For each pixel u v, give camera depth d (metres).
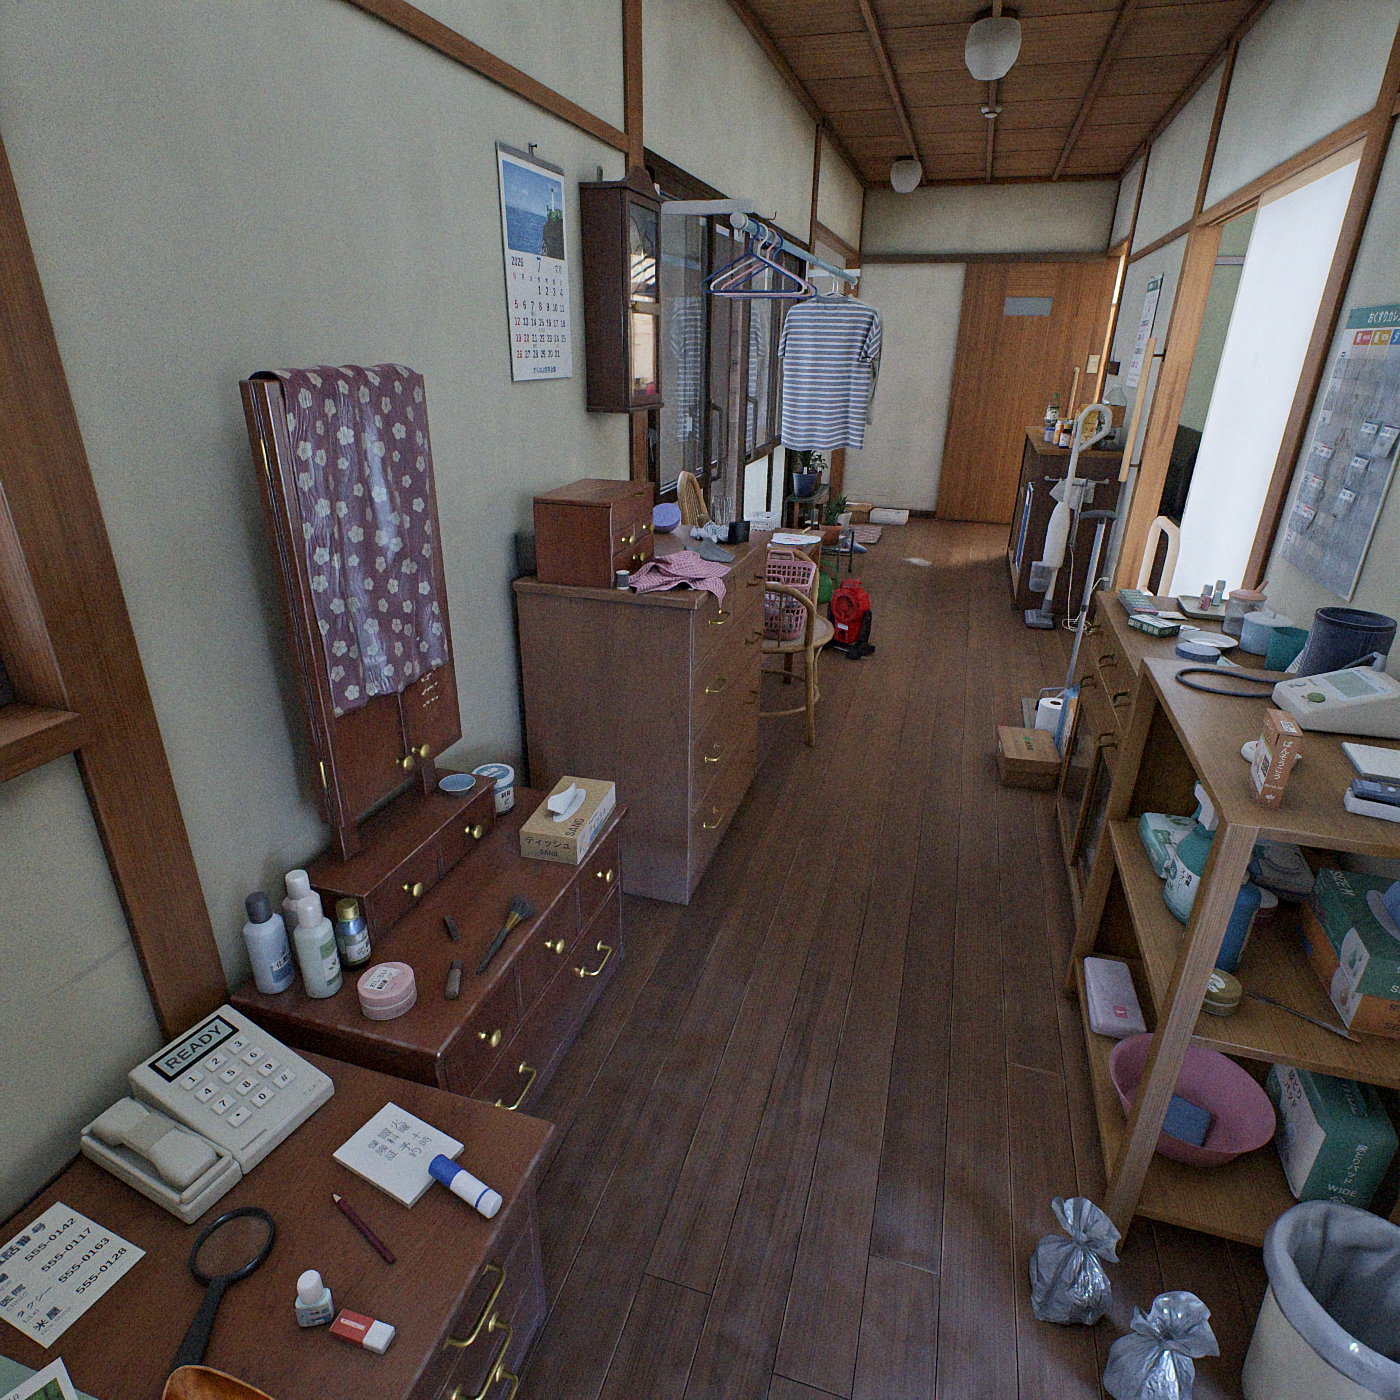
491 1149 1.144
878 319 4.291
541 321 2.081
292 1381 0.887
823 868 2.472
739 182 3.519
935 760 3.128
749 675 2.671
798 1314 1.335
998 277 6.633
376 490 1.372
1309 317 2.298
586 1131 1.638
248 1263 0.983
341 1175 1.105
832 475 7.629
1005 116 4.726
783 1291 1.367
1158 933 1.452
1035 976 2.060
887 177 6.492
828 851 2.555
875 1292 1.367
